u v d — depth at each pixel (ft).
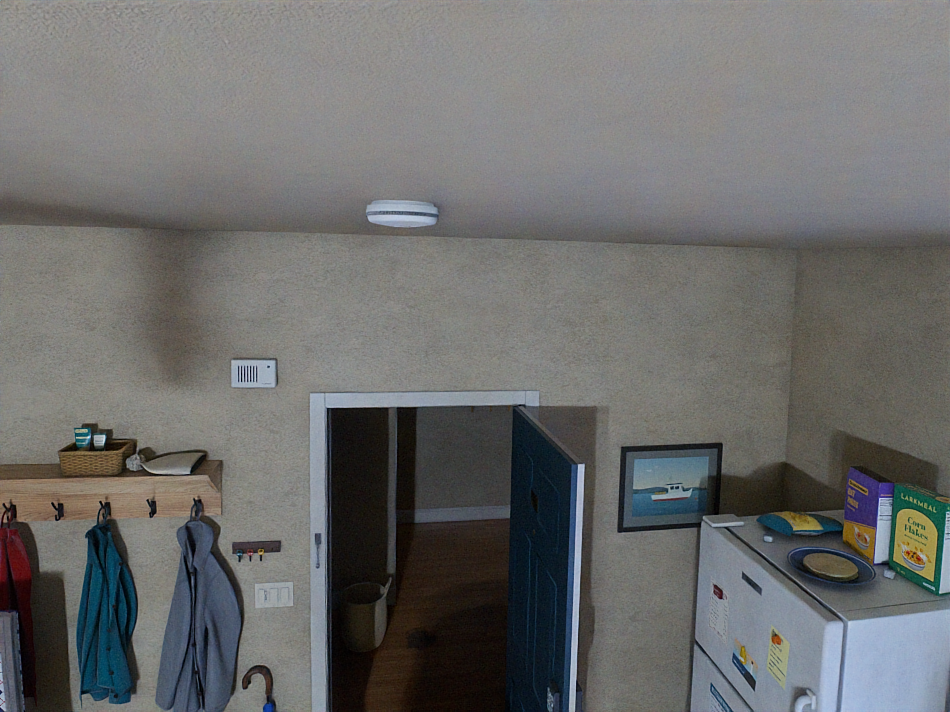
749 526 7.986
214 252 8.663
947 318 7.474
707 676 7.911
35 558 8.473
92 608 8.191
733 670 7.316
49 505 8.412
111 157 2.319
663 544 10.254
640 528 10.053
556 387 9.727
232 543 8.928
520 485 9.003
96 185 3.274
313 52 1.098
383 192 3.370
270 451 8.983
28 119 1.671
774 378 10.435
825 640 5.789
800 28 0.927
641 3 0.859
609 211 4.204
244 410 8.878
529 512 8.555
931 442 7.671
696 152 1.968
